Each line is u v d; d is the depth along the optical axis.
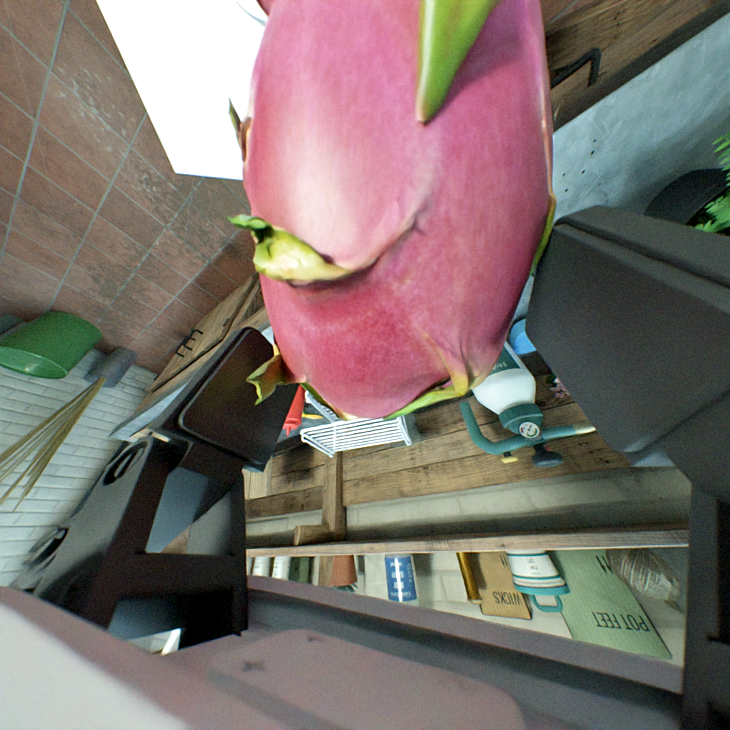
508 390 0.412
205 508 0.053
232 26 0.242
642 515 0.473
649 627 0.356
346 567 0.570
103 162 0.849
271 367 0.055
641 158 0.280
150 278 1.227
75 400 1.350
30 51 0.653
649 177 0.297
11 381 1.269
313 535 0.697
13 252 1.079
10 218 0.971
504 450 0.407
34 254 1.092
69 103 0.732
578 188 0.302
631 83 0.230
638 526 0.387
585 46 0.485
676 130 0.261
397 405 0.053
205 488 0.051
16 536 1.106
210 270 1.212
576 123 0.251
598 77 0.306
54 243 1.059
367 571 0.622
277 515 0.990
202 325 1.130
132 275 1.208
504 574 0.470
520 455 0.615
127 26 0.238
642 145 0.270
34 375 1.322
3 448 1.168
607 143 0.267
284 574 0.663
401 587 0.479
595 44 0.466
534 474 0.578
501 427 0.680
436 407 0.877
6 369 1.270
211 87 0.273
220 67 0.262
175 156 0.320
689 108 0.247
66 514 1.253
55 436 1.211
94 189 0.911
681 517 0.446
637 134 0.262
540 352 0.054
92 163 0.849
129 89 0.717
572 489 0.550
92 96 0.724
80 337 1.373
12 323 1.345
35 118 0.754
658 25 0.292
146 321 1.459
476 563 0.505
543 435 0.373
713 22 0.205
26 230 1.009
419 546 0.459
